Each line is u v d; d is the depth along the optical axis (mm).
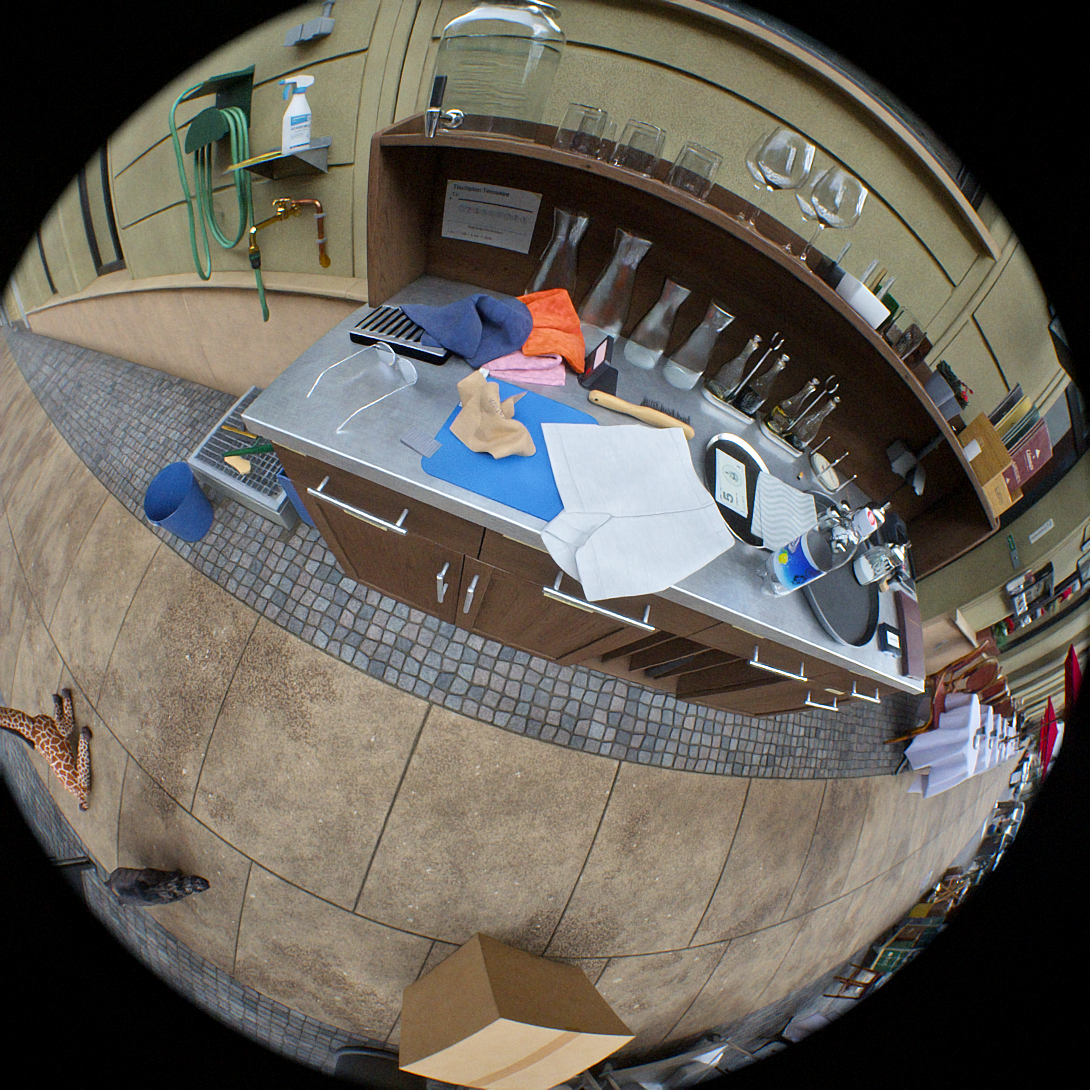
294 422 456
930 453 531
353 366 528
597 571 464
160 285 773
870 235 300
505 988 422
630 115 329
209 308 959
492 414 449
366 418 484
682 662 941
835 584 547
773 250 313
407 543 705
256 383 1356
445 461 474
